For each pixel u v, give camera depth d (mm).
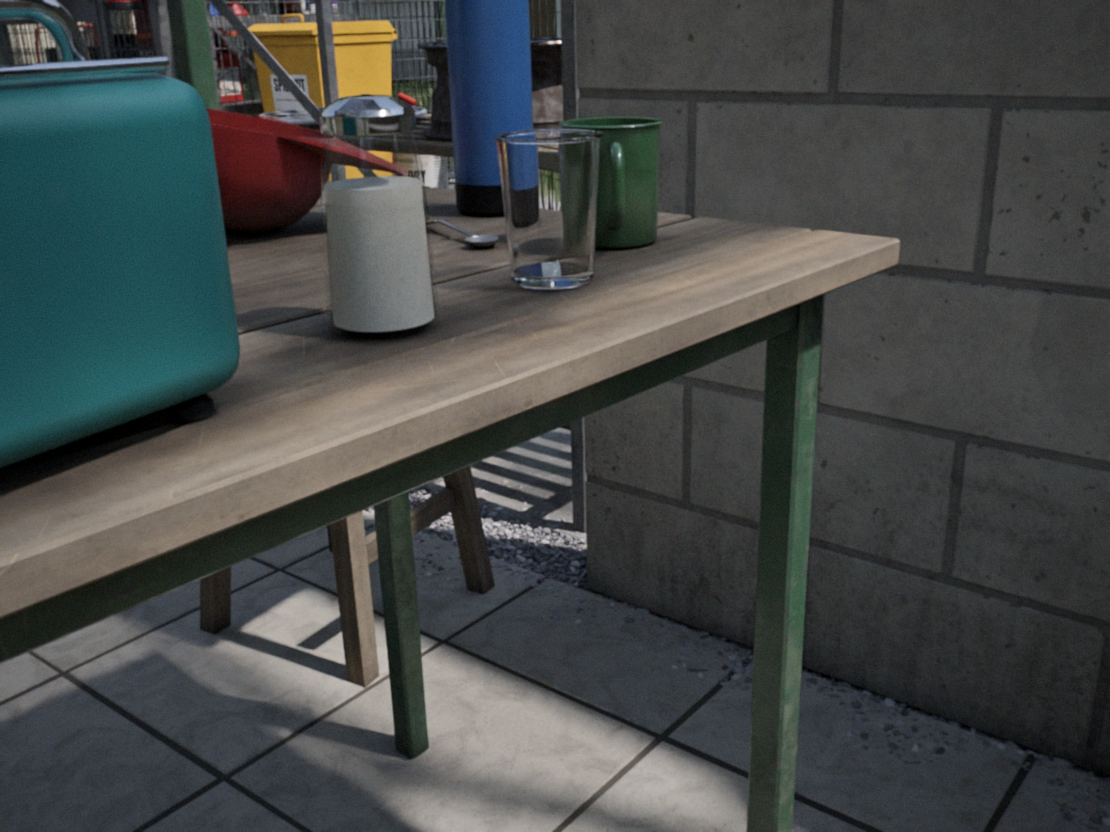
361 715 1538
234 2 5101
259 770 1431
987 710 1448
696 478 1643
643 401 1664
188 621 1793
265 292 757
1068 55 1168
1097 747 1371
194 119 468
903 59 1277
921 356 1365
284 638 1735
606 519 1782
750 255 832
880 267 860
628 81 1517
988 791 1355
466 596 1846
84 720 1546
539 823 1322
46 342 426
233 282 787
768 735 1008
